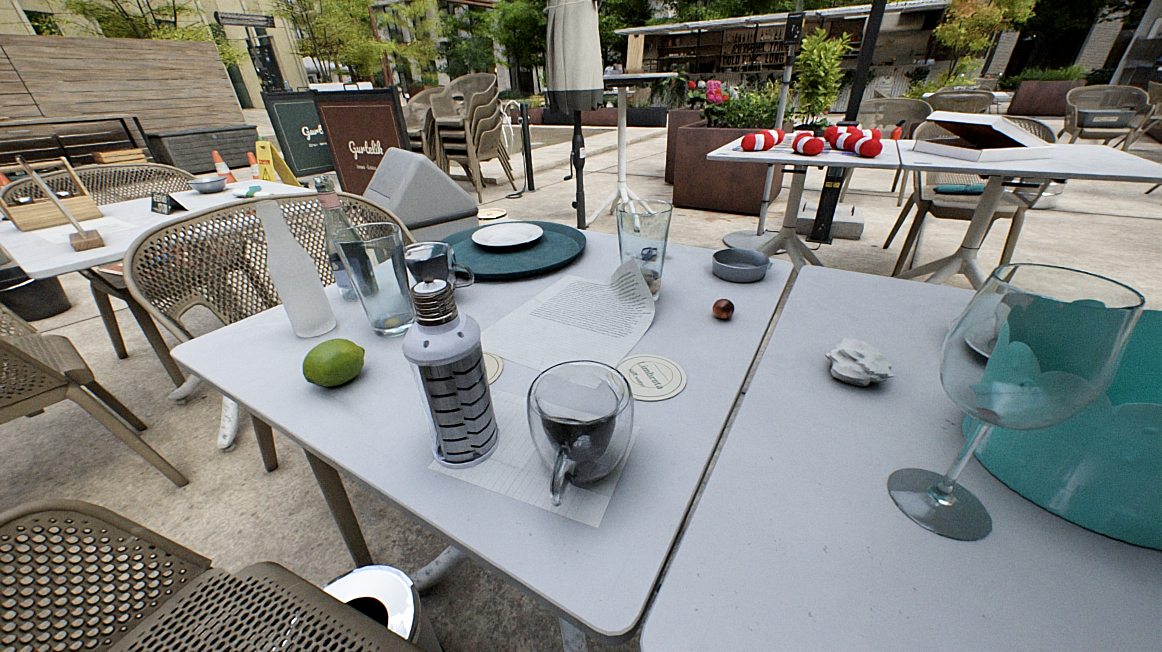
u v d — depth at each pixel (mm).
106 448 1486
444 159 4355
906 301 672
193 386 1646
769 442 426
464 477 401
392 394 513
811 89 5152
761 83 12164
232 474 1365
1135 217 3249
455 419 381
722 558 326
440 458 413
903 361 535
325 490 947
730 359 552
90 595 534
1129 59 10398
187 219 1024
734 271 741
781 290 721
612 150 7197
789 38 2381
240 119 7296
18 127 4945
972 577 307
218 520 1219
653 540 340
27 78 5376
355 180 3805
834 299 686
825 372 521
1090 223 3166
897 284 725
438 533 363
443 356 347
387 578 791
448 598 1013
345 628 558
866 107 3918
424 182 1553
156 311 858
